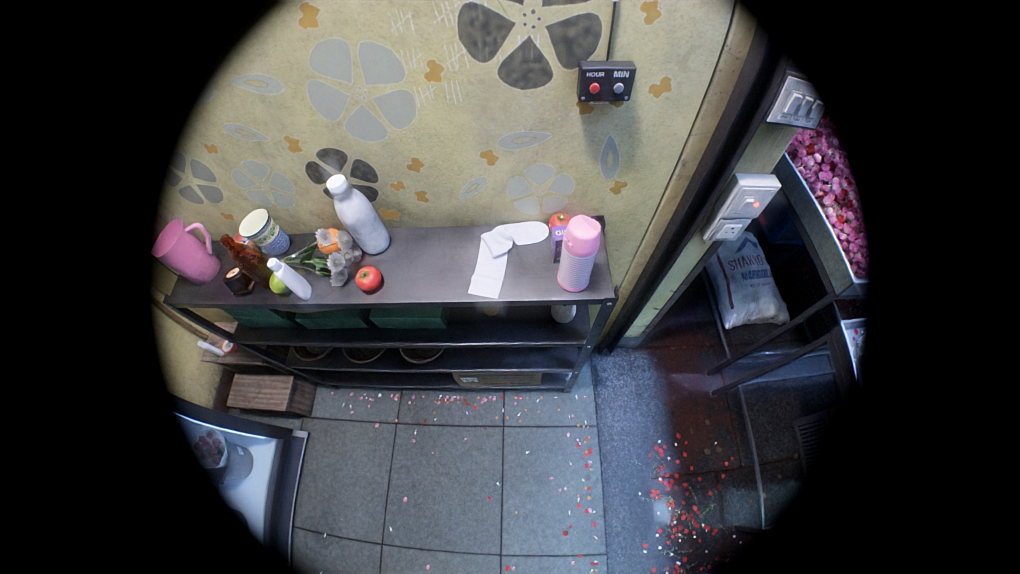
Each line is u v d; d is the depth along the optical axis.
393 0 0.399
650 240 0.881
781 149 0.591
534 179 0.697
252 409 1.548
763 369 1.146
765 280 1.613
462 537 1.301
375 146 0.623
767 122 0.503
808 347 0.915
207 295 0.773
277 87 0.498
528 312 1.013
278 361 1.274
